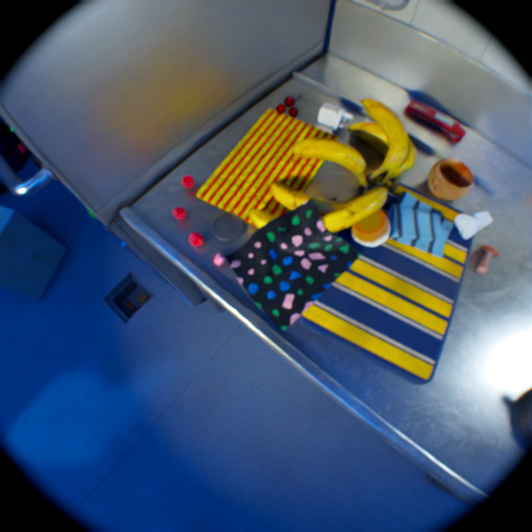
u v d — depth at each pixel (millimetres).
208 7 399
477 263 504
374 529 997
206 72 491
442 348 443
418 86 654
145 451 1113
